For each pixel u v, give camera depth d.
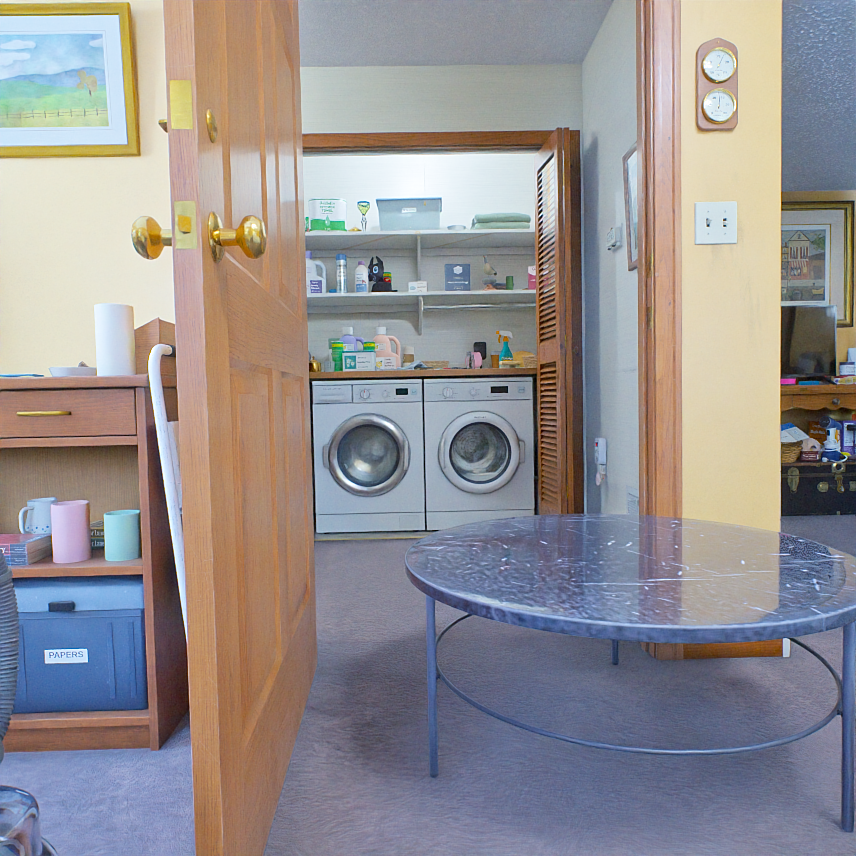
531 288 3.912
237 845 0.874
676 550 1.355
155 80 1.715
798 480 3.827
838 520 3.689
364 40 3.060
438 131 3.321
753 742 1.365
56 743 1.386
